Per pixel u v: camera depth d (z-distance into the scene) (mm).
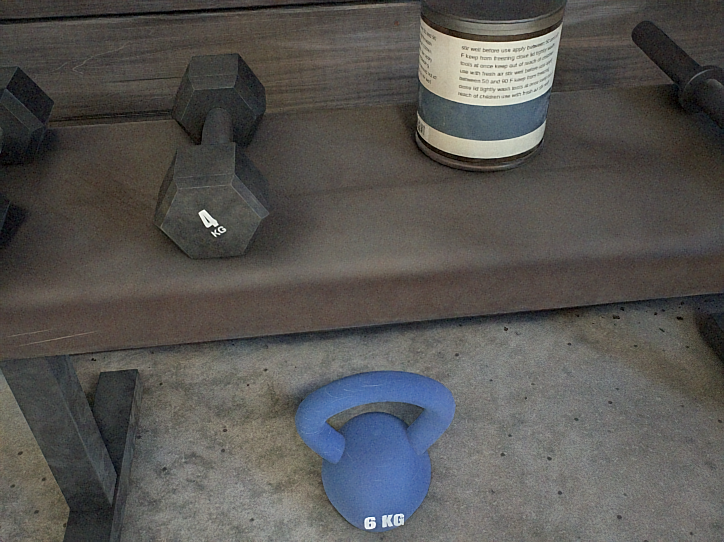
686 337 1055
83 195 575
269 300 500
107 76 787
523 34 519
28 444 930
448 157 593
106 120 819
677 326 1072
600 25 814
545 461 896
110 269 504
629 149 614
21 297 487
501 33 517
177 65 787
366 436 783
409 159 608
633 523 831
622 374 1002
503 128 566
